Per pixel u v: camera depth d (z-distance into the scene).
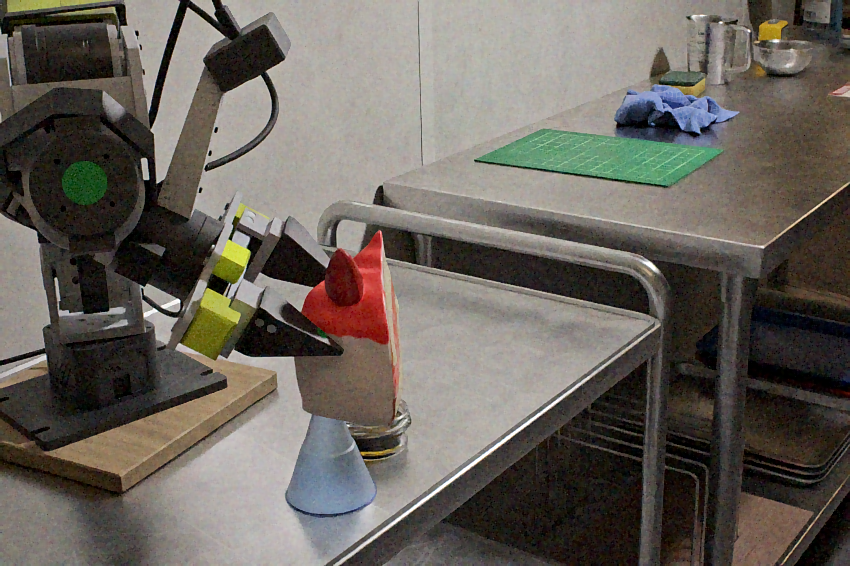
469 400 1.122
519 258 2.081
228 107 1.445
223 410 1.083
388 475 0.996
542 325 1.286
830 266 3.970
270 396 1.140
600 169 1.734
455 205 1.649
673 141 1.885
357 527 0.923
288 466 1.014
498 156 1.815
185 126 0.709
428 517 0.966
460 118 1.854
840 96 2.163
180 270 0.728
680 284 2.688
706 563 1.621
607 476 2.190
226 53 0.686
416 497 0.956
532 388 1.143
